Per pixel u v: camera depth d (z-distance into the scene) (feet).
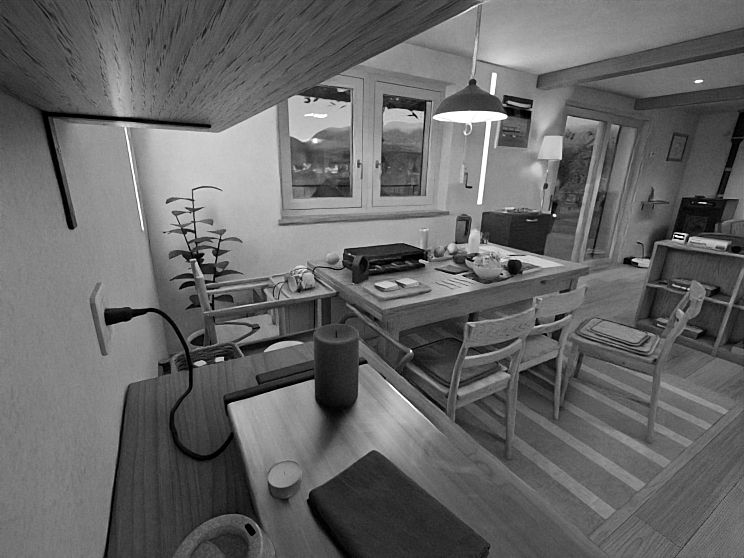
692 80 11.639
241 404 1.730
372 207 10.141
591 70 10.073
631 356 5.799
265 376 1.954
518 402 6.860
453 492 1.283
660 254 9.776
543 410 6.646
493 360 4.559
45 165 1.208
